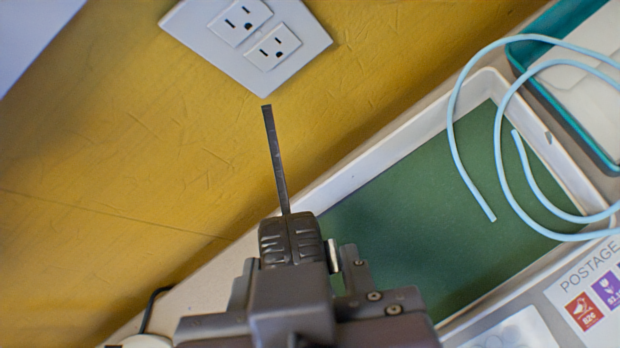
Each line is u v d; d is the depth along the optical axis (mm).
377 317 186
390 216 407
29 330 456
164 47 264
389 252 399
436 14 372
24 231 326
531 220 350
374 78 405
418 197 401
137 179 351
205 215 451
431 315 371
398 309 186
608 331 317
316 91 379
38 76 232
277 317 160
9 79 196
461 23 401
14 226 315
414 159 411
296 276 182
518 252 354
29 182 290
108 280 457
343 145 478
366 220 416
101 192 340
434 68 443
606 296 324
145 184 361
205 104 324
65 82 245
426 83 459
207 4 247
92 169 314
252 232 474
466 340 362
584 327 326
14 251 338
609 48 349
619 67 339
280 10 278
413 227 396
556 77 364
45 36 190
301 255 263
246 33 277
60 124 267
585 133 322
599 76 347
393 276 392
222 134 362
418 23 371
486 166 382
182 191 397
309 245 266
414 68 425
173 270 516
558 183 353
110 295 487
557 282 343
